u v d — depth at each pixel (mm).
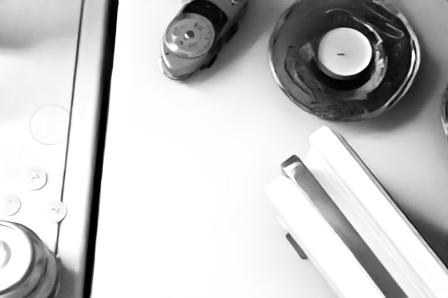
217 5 711
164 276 675
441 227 682
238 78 719
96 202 1303
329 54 697
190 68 701
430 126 705
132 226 686
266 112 710
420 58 721
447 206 686
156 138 706
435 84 715
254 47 726
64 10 1131
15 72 1108
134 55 726
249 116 710
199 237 683
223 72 721
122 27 734
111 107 714
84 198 1061
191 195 692
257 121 708
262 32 730
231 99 714
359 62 695
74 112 1092
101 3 1132
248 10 736
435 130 704
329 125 706
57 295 1028
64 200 1061
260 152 701
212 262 677
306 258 677
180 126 708
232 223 685
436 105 710
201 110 712
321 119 708
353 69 693
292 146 702
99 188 1281
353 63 695
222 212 688
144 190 694
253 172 697
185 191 693
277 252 678
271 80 718
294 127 706
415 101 711
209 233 683
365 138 703
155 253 680
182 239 682
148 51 727
